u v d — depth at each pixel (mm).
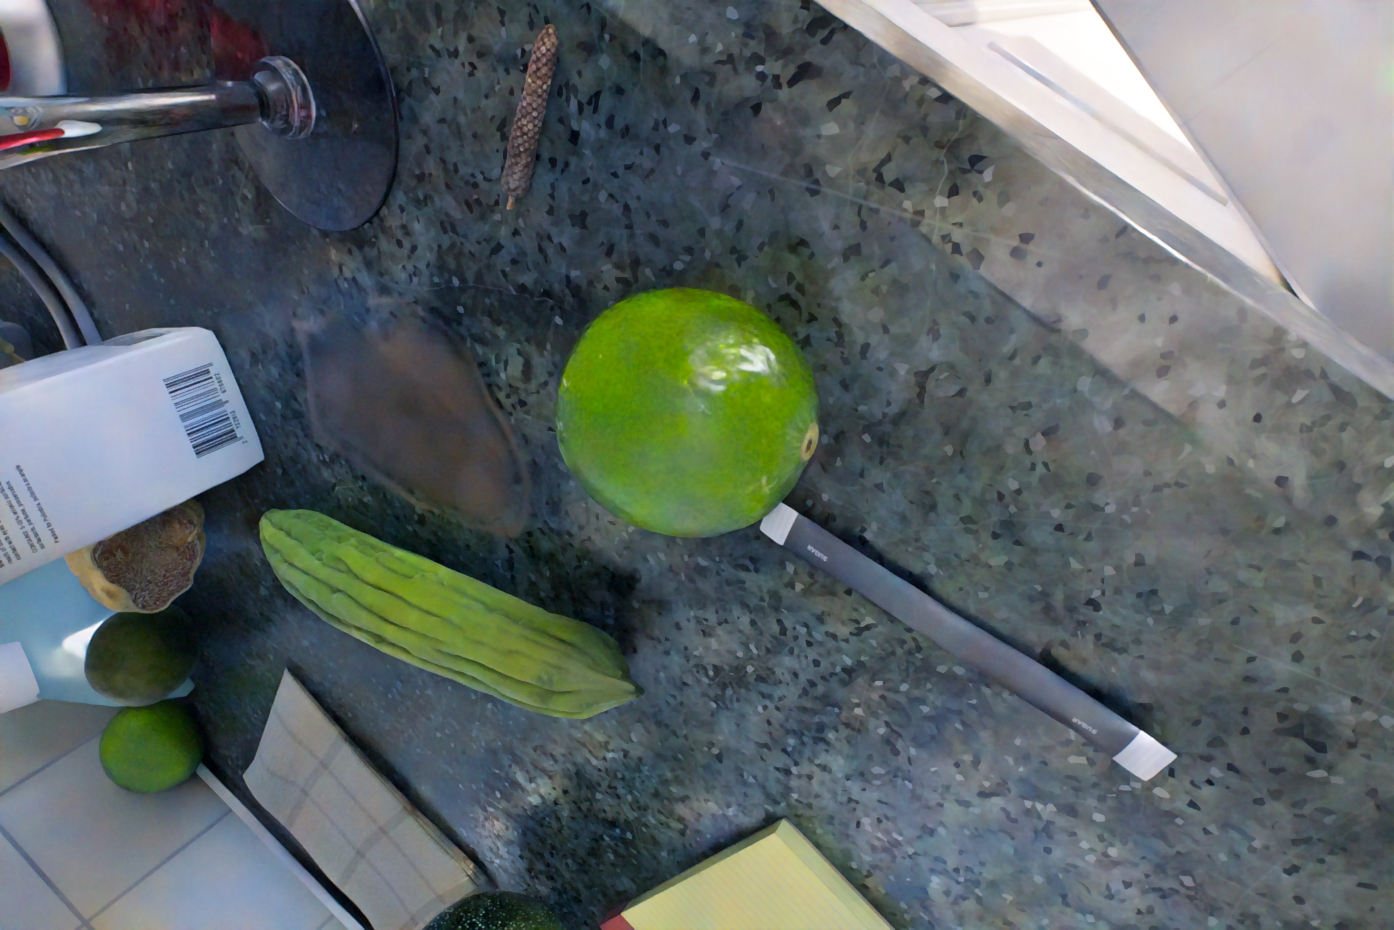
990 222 176
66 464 300
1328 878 195
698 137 196
